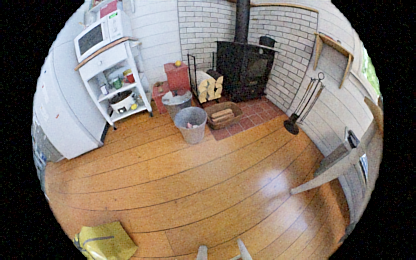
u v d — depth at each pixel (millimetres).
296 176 586
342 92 351
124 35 438
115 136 867
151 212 463
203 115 793
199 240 369
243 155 750
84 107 529
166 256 267
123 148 773
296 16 366
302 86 771
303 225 312
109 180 552
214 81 956
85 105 544
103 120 845
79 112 456
